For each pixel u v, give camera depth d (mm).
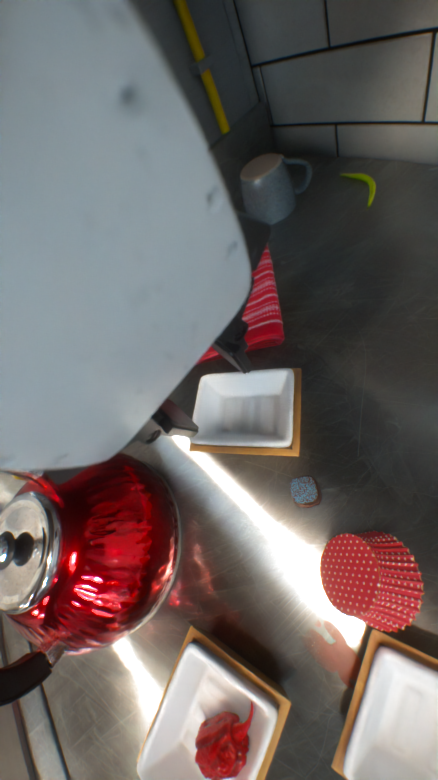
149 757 196
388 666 171
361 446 272
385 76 344
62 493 259
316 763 187
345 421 289
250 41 425
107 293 54
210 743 178
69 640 225
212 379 328
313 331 350
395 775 149
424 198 362
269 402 308
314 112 454
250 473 309
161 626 279
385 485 250
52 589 220
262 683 198
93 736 257
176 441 369
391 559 182
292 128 508
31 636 228
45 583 214
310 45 374
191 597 279
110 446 100
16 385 52
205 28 384
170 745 208
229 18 392
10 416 57
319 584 239
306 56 391
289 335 363
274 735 181
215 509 309
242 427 309
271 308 372
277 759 197
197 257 68
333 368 319
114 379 73
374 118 398
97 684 278
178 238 59
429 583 207
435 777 147
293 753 195
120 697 264
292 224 452
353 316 335
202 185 57
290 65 416
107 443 96
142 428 125
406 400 272
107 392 75
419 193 369
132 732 246
